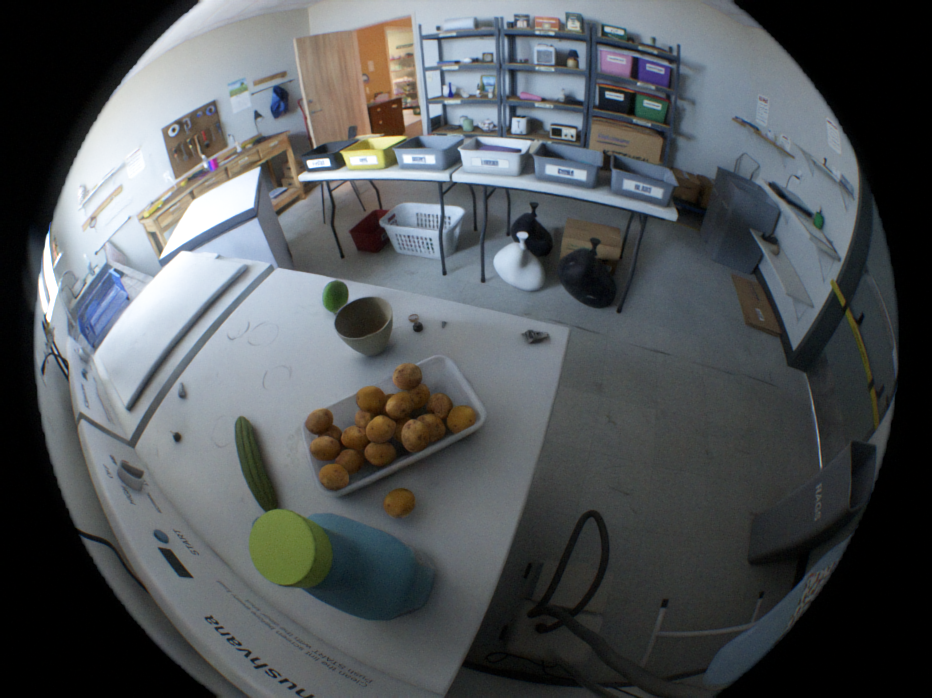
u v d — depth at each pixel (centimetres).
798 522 59.9
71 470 17.6
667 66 176.6
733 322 178.4
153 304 70.7
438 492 39.7
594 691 27.9
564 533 110.9
